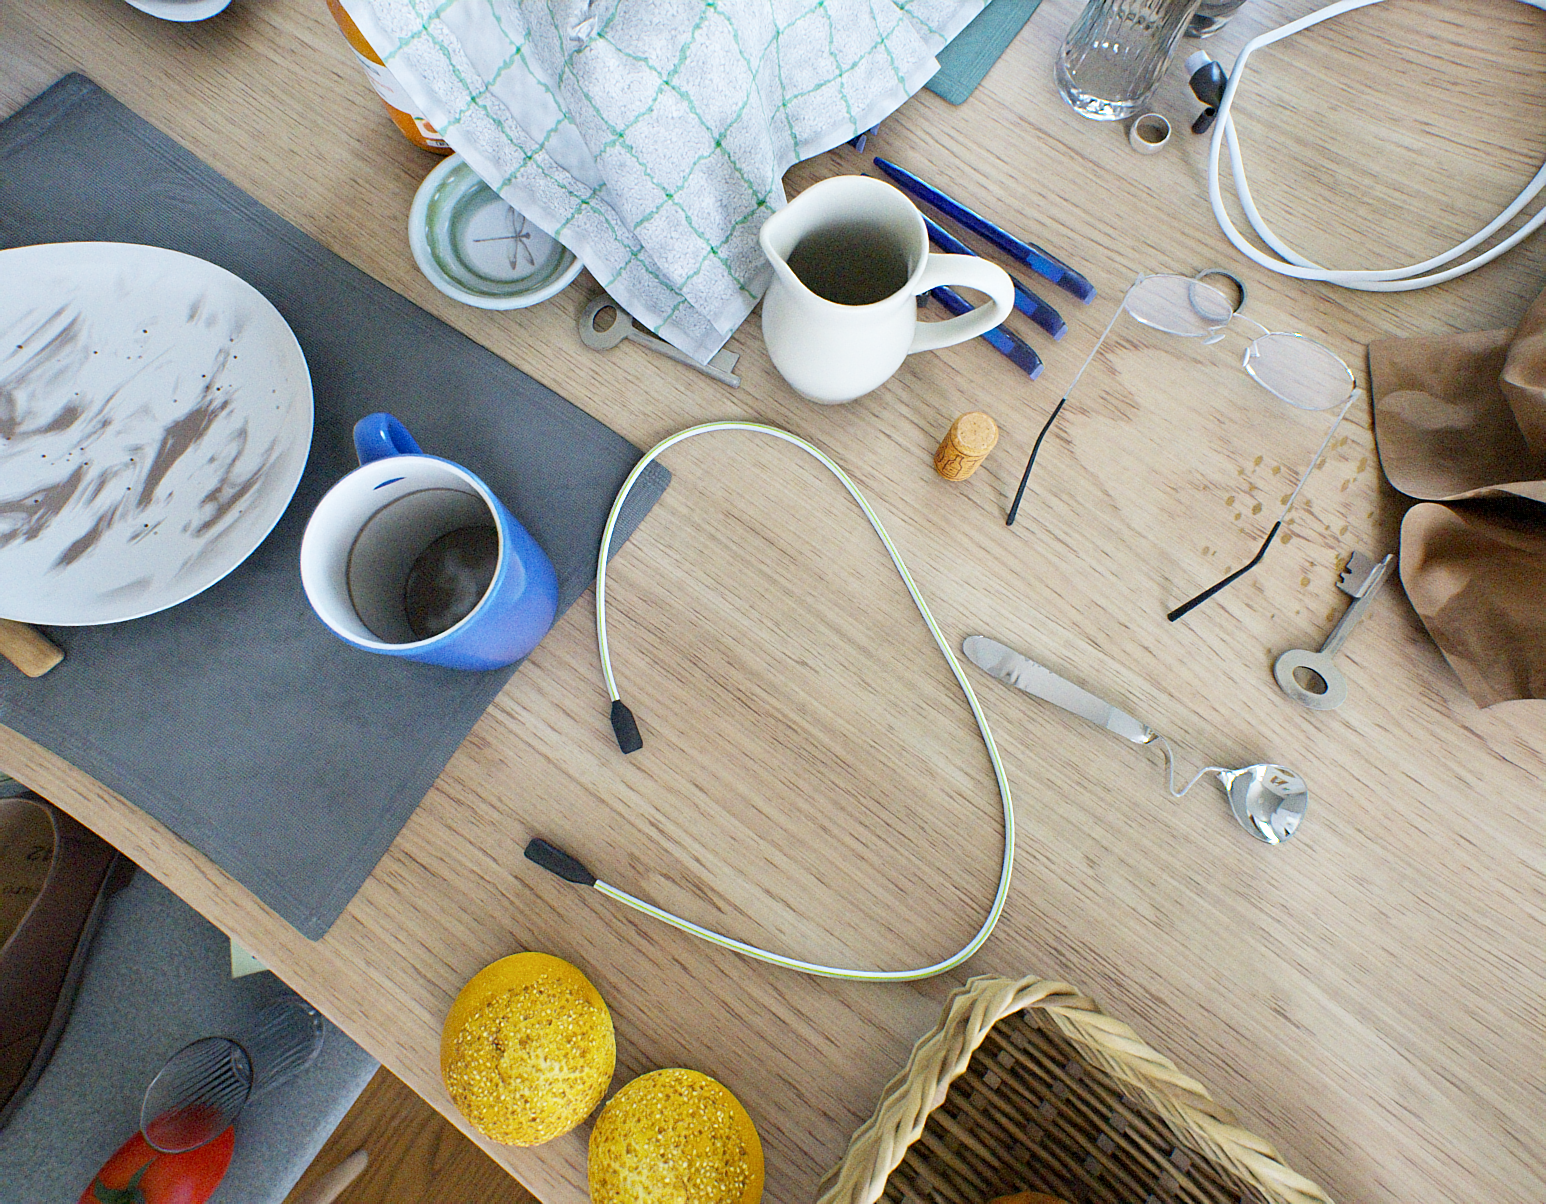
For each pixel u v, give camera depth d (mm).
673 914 394
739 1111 363
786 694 414
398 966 390
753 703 413
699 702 413
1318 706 408
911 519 431
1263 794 403
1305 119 475
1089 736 411
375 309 450
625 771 407
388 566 392
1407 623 422
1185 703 414
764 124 406
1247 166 470
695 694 414
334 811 401
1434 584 419
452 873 398
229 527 416
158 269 436
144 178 464
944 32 479
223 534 415
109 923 669
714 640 419
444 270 442
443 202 450
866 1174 304
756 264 431
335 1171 990
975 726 411
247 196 463
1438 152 470
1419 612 411
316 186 467
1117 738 410
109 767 405
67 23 480
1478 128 472
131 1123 644
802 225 368
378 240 461
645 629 420
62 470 426
